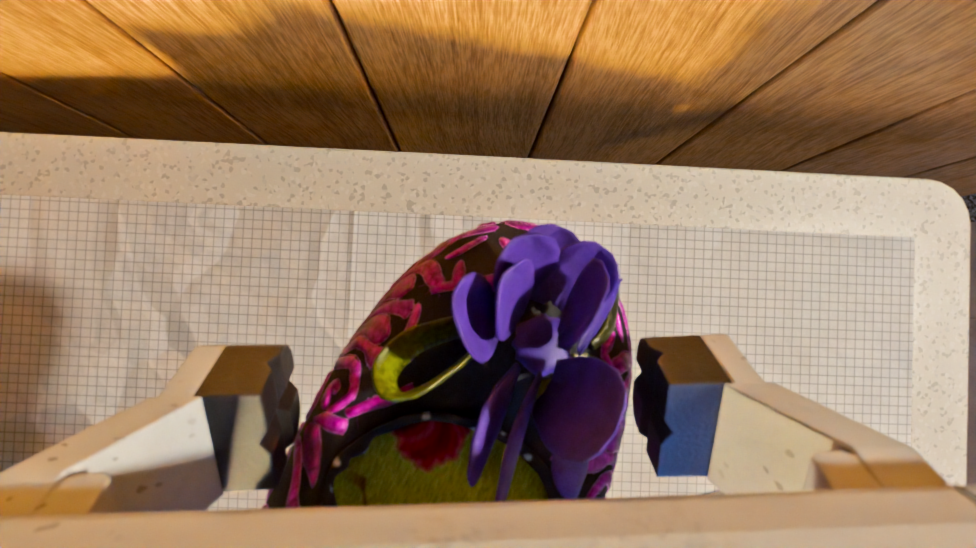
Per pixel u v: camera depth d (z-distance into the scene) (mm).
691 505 60
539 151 455
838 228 348
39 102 383
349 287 336
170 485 89
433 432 119
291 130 425
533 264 100
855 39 248
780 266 346
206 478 94
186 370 97
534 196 342
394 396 95
